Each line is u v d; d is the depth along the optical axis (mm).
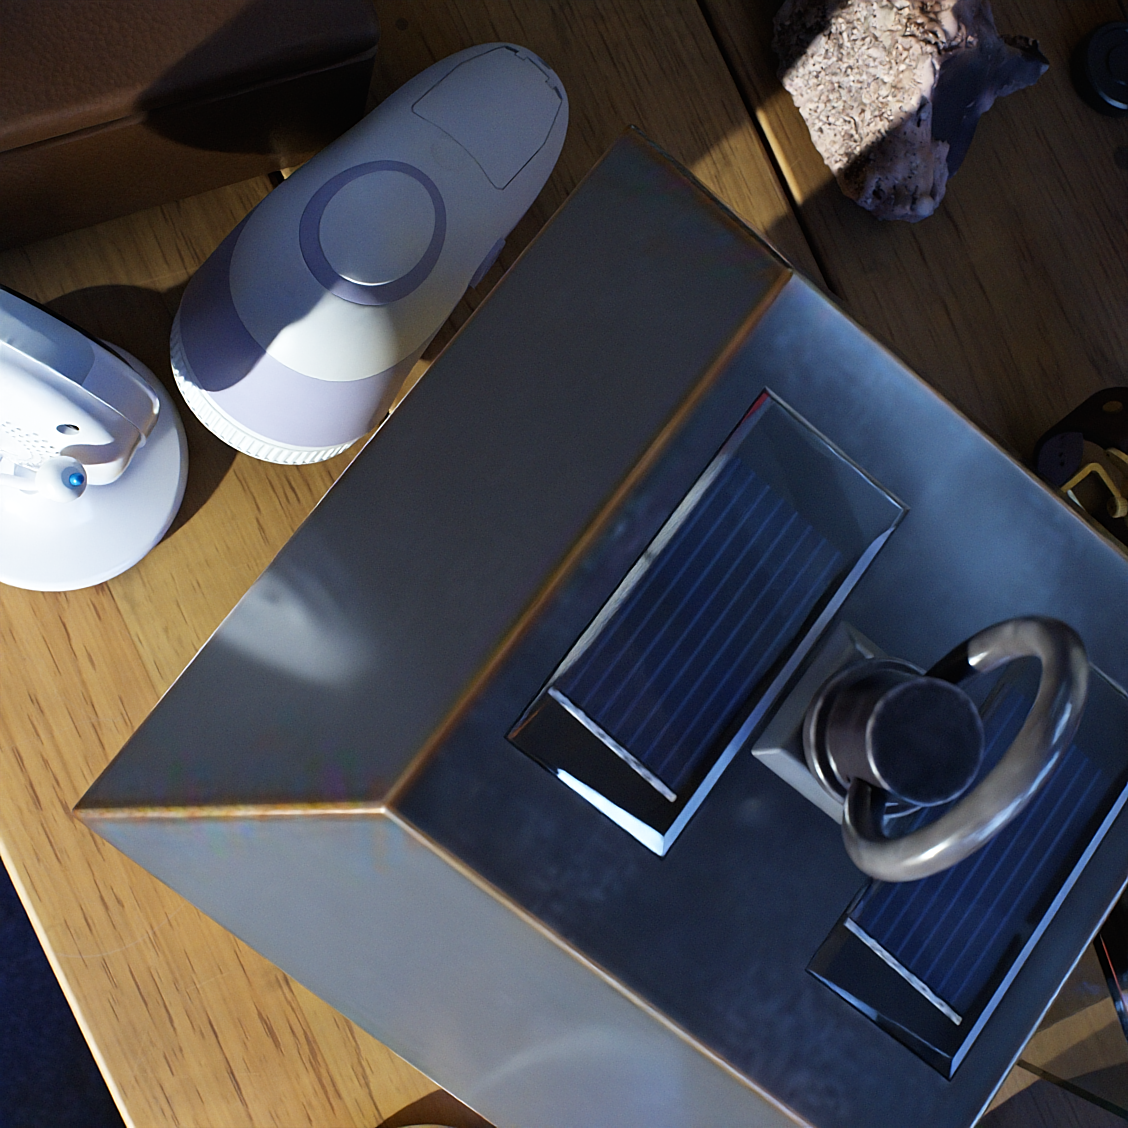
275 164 382
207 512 378
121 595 372
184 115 327
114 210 371
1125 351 442
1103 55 441
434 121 334
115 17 309
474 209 332
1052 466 424
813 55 402
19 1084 1038
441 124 334
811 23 405
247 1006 370
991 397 431
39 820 363
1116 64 441
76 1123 1044
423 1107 377
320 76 334
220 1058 367
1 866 1048
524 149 352
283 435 343
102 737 368
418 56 401
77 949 362
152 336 379
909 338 427
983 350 432
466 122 339
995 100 440
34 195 341
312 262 304
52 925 361
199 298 328
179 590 375
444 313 335
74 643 368
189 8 313
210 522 378
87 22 308
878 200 396
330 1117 372
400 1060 377
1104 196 446
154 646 372
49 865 362
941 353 428
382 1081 375
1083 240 443
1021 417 432
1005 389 432
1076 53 444
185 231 383
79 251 377
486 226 338
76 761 366
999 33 443
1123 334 443
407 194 317
